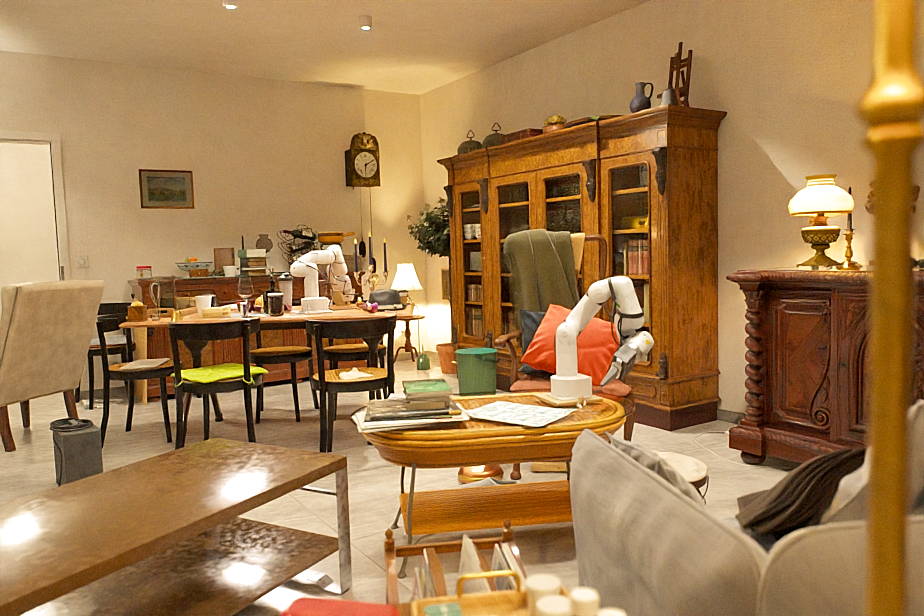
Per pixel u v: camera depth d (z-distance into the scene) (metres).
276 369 5.999
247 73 6.151
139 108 5.797
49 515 1.834
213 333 3.635
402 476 2.784
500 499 2.693
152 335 5.446
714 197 4.257
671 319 4.103
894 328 0.421
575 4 4.663
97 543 1.641
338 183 6.760
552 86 5.490
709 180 4.225
